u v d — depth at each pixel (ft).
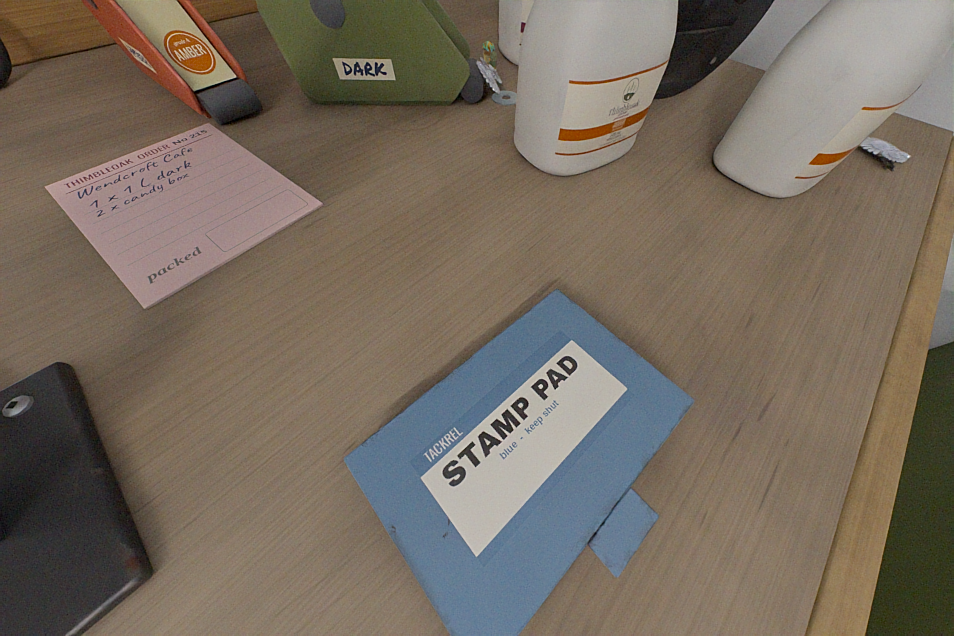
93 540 0.323
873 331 0.508
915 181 0.727
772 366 0.470
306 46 0.715
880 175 0.736
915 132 0.845
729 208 0.658
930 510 0.944
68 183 0.630
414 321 0.493
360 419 0.412
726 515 0.368
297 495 0.366
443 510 0.317
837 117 0.528
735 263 0.577
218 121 0.739
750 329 0.503
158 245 0.552
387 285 0.528
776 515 0.369
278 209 0.609
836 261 0.587
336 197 0.640
